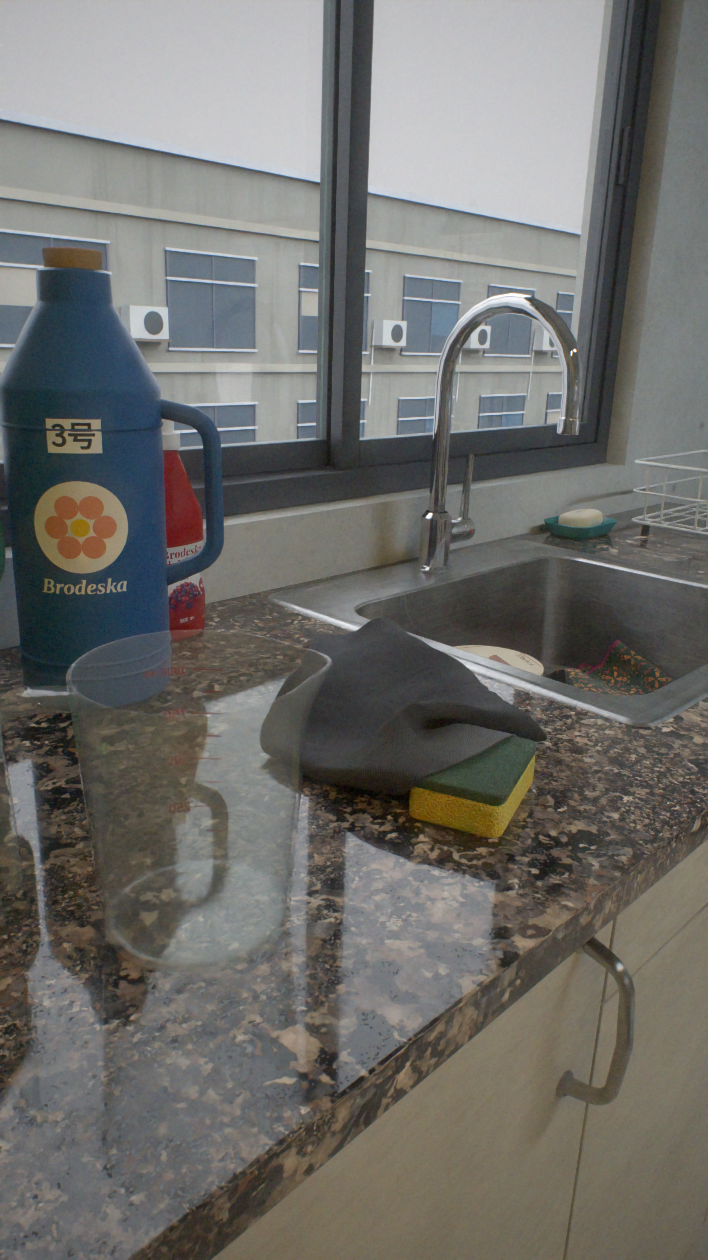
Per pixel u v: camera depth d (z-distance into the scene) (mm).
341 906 495
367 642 890
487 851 553
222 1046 394
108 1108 361
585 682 1190
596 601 1307
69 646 708
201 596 920
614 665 1291
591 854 554
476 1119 563
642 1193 882
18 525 693
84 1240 308
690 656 1217
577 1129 701
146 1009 414
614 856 552
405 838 564
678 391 1767
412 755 595
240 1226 340
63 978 432
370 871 528
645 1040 769
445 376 1128
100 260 674
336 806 600
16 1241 307
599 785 641
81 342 655
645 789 638
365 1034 404
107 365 661
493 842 563
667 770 668
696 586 1197
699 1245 1255
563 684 824
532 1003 580
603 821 593
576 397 1008
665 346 1684
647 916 697
